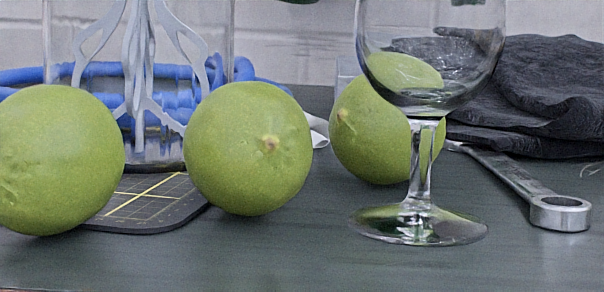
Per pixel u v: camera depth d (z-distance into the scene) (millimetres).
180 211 423
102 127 376
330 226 419
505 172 510
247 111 400
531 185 478
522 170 516
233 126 398
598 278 361
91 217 387
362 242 396
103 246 378
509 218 443
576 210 420
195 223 416
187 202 439
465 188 501
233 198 406
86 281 337
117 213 416
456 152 598
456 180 519
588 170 558
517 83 628
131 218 409
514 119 578
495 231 420
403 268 364
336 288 339
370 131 467
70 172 359
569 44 669
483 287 346
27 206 356
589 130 551
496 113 604
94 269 350
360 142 470
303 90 863
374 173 480
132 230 395
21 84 836
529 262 377
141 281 339
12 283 332
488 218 442
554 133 552
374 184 502
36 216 360
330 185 496
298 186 412
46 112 360
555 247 399
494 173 523
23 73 824
